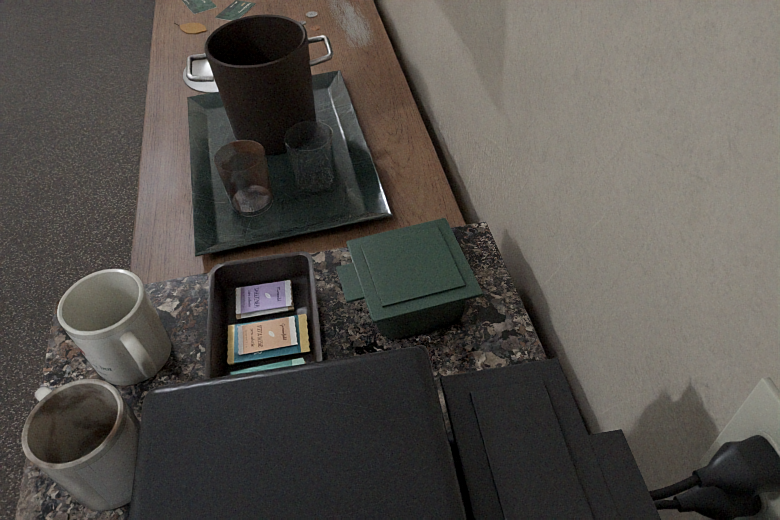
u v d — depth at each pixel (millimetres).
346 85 1156
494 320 688
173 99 1154
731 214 369
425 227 704
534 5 595
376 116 1087
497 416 348
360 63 1204
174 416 333
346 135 1044
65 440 573
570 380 688
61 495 581
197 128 1066
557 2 545
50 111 2544
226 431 326
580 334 635
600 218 541
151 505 302
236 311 699
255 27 1006
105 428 605
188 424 329
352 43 1255
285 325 681
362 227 908
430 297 638
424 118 1215
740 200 359
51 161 2323
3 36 2989
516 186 746
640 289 494
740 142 350
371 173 961
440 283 646
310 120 1023
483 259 748
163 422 331
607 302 558
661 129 424
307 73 967
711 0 352
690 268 421
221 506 300
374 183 945
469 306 703
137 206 963
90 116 2505
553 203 641
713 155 375
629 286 512
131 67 2740
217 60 908
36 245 2032
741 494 357
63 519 564
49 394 541
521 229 758
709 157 380
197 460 316
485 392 358
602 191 528
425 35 1074
